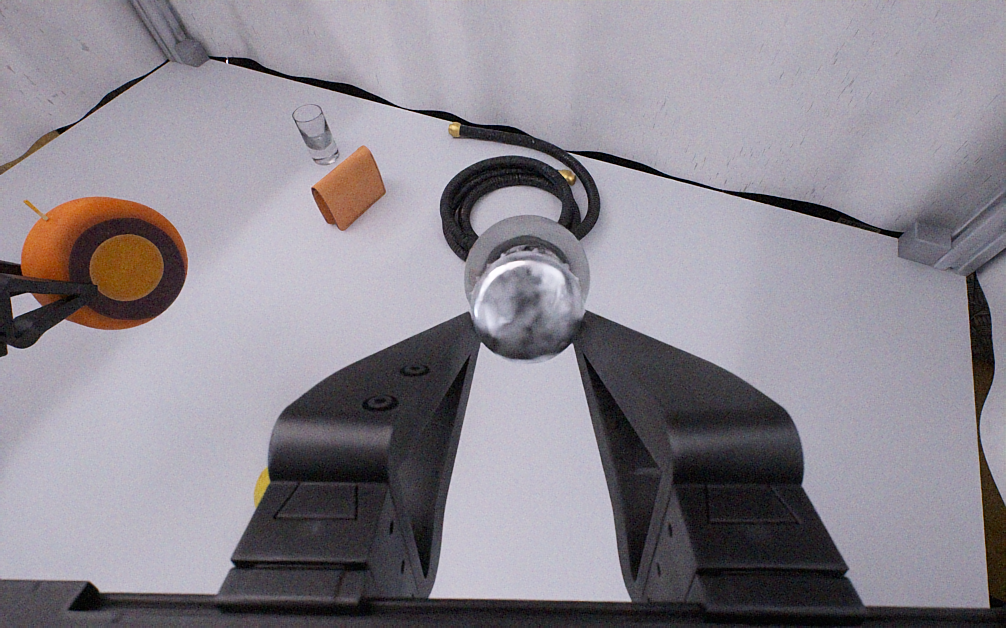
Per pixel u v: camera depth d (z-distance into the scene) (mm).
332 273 646
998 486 460
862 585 422
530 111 756
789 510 66
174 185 761
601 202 698
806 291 596
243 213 719
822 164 626
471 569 442
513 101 765
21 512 489
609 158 876
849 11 480
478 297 109
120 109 888
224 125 845
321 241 680
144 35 927
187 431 530
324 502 70
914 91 521
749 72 561
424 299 616
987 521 1170
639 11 571
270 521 68
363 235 683
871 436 494
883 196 617
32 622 59
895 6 466
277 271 653
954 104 509
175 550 463
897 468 475
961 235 571
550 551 448
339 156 783
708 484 70
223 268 660
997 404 486
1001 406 478
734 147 641
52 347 600
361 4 733
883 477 471
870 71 519
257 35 885
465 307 606
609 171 734
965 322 562
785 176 658
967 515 449
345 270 648
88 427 538
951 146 536
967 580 421
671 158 701
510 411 526
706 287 606
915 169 573
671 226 666
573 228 649
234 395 552
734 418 71
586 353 125
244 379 563
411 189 732
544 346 110
